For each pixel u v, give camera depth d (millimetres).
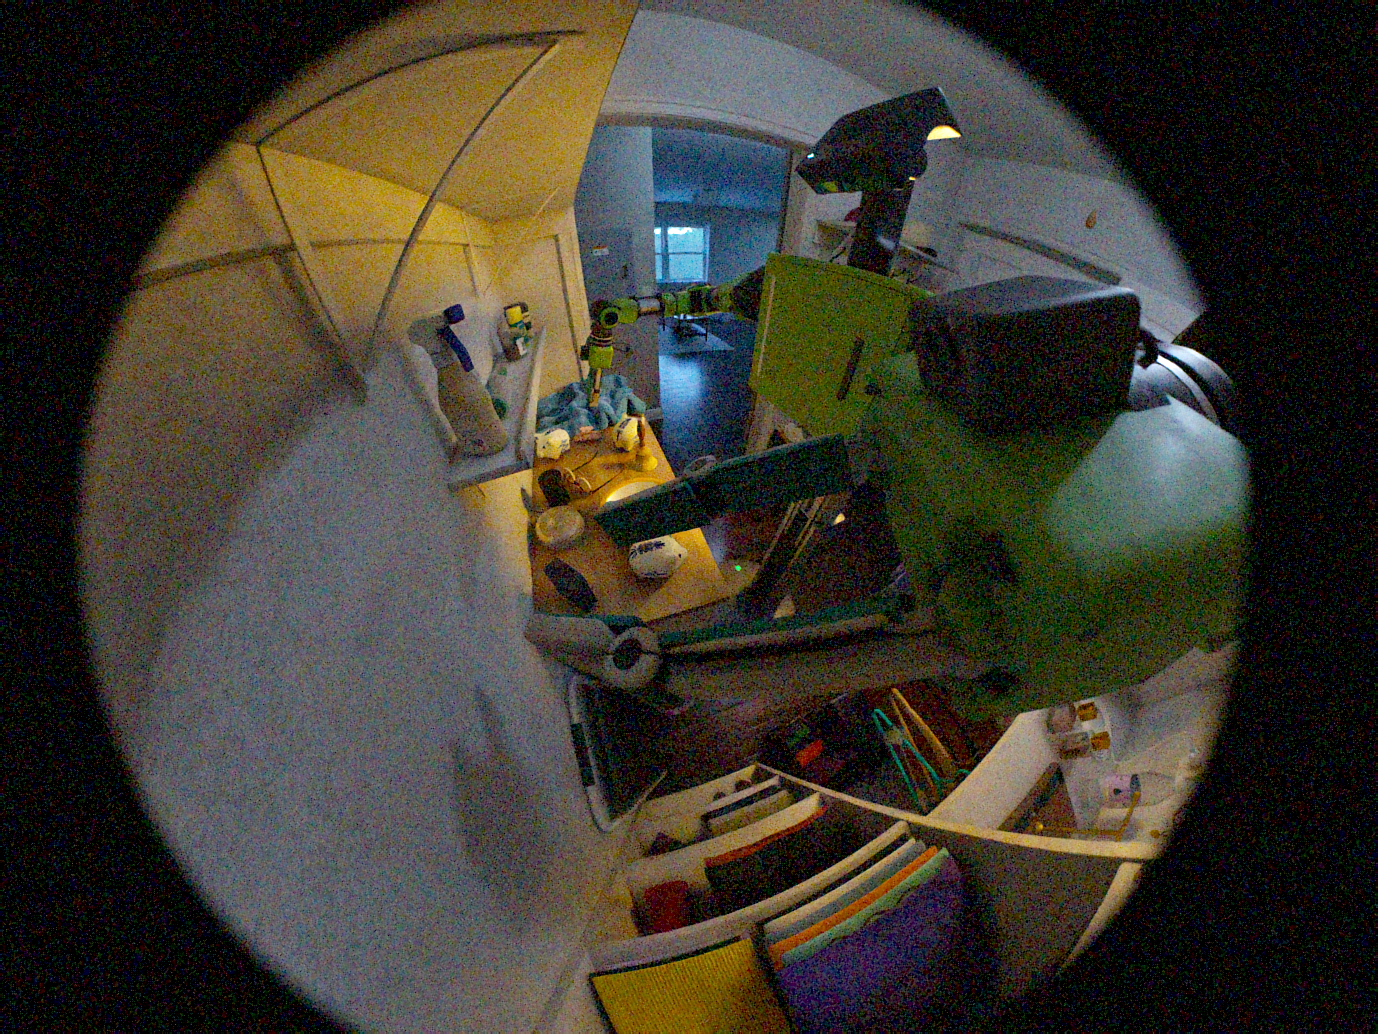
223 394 55
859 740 1005
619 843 529
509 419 447
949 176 485
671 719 1239
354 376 179
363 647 158
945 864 133
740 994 102
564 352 1058
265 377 84
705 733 1192
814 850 341
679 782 1057
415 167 134
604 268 1580
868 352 285
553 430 879
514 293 805
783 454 98
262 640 76
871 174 144
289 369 104
